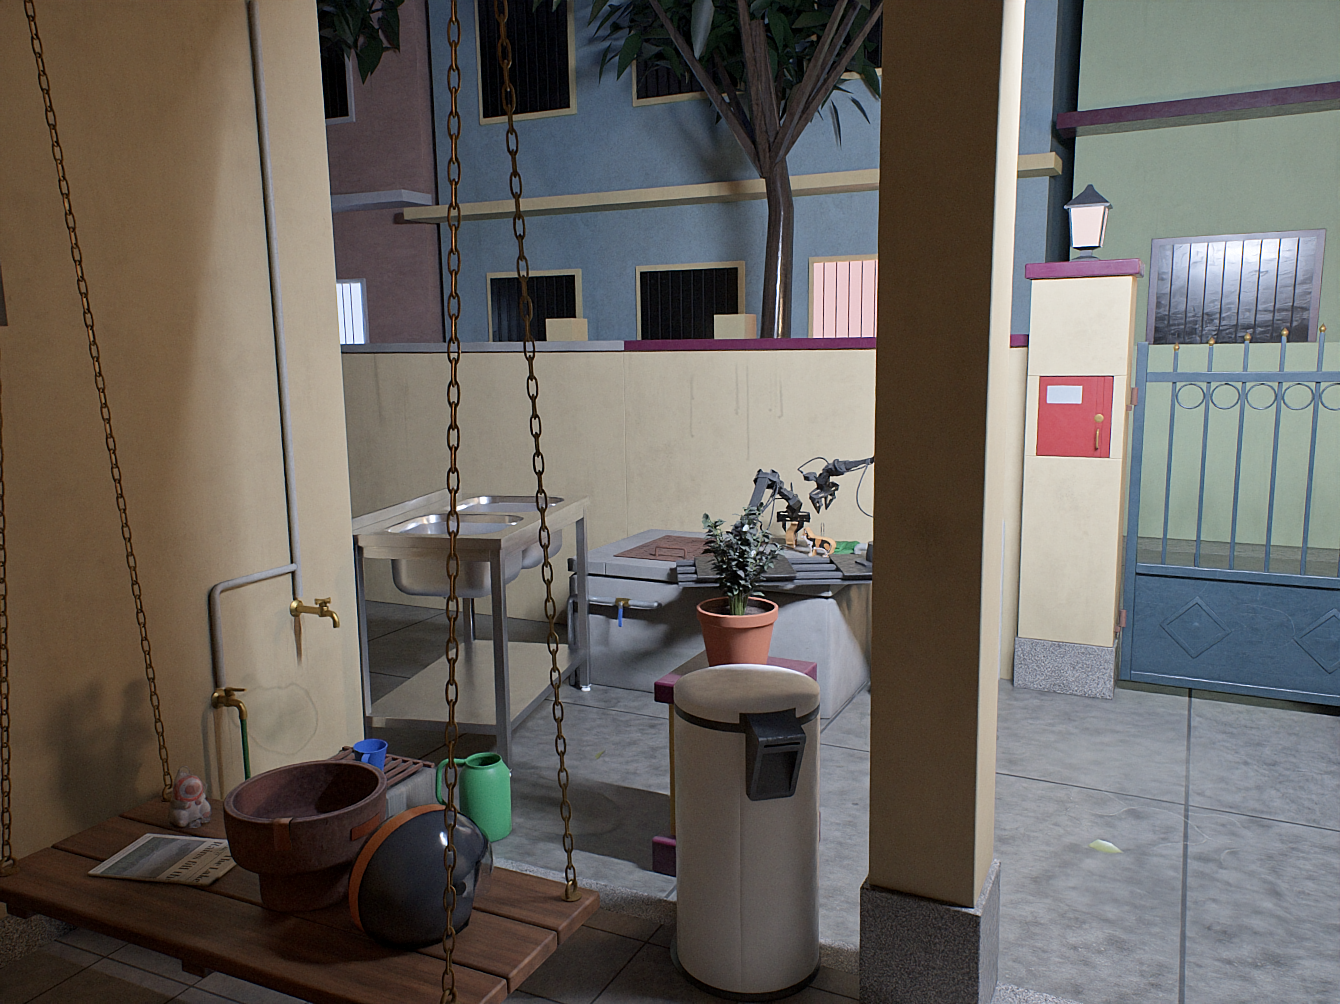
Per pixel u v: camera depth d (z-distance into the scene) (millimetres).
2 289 2573
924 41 2064
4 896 2178
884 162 2129
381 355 5980
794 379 4927
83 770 2822
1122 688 4562
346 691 3675
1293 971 2565
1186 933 2720
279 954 1914
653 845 3029
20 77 2585
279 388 3334
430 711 3824
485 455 5765
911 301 2144
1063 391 4337
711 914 2452
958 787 2247
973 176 2059
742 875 2410
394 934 1891
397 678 4828
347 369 6103
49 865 2263
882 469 2219
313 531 3495
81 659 2797
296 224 3362
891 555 2238
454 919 1932
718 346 5049
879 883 2358
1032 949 2650
